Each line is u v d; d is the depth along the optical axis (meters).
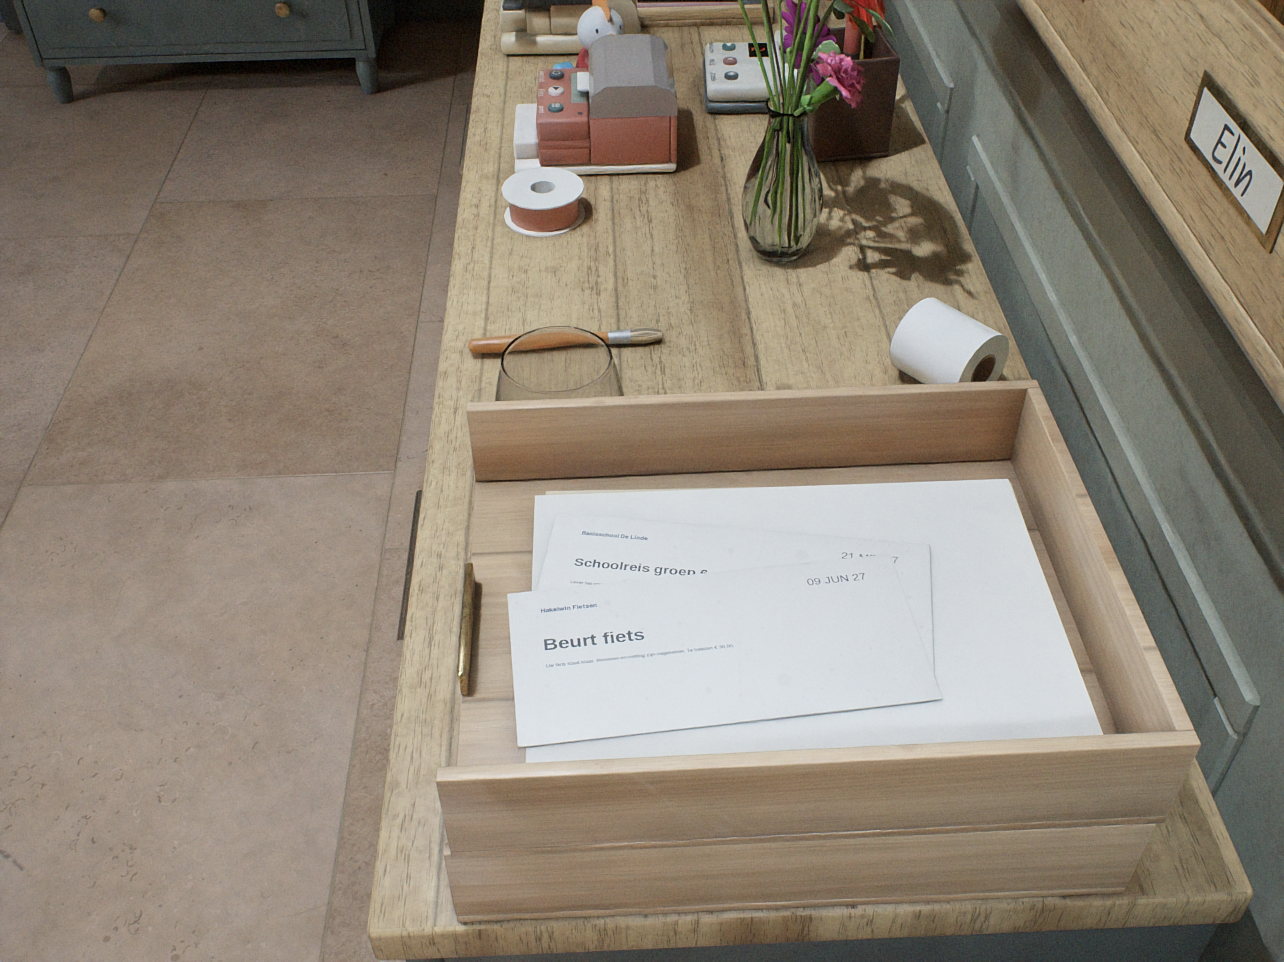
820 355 0.981
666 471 0.779
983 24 1.088
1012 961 0.705
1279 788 0.674
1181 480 0.777
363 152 2.899
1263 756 0.689
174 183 2.805
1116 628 0.631
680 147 1.229
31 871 1.561
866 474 0.778
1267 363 0.504
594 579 0.695
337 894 1.533
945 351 0.904
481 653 0.678
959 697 0.636
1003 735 0.619
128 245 2.619
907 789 0.574
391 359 2.320
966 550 0.712
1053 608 0.679
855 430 0.764
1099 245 0.850
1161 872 0.653
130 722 1.725
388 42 3.338
